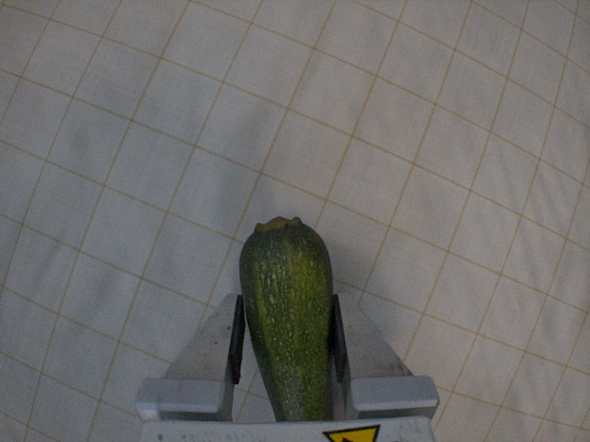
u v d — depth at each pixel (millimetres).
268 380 148
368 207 179
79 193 165
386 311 180
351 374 124
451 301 184
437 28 182
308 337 142
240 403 174
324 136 177
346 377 134
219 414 109
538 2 189
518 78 187
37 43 162
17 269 162
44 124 163
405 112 181
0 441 161
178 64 169
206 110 171
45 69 163
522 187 187
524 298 188
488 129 185
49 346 164
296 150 175
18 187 162
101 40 165
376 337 139
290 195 175
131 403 168
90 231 166
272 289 137
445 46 183
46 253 164
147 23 168
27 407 163
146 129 168
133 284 168
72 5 163
